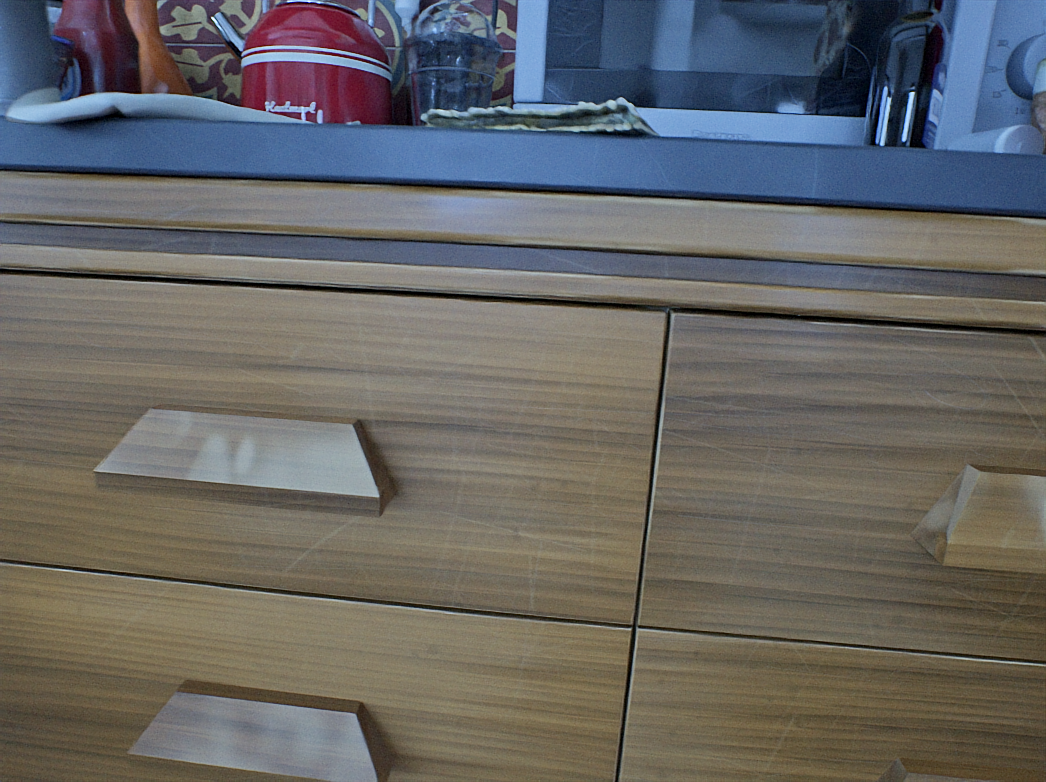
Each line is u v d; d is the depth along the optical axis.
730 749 0.406
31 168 0.347
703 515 0.373
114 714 0.447
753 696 0.396
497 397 0.368
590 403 0.364
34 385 0.394
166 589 0.419
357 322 0.366
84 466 0.404
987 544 0.327
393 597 0.404
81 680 0.443
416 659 0.413
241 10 0.856
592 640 0.398
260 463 0.362
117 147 0.339
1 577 0.429
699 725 0.404
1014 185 0.303
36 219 0.358
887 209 0.319
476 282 0.347
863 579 0.372
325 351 0.371
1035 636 0.370
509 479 0.379
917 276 0.331
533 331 0.358
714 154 0.313
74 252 0.365
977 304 0.326
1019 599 0.366
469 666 0.410
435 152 0.325
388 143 0.326
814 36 0.507
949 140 0.473
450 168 0.326
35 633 0.437
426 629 0.407
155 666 0.434
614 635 0.395
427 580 0.399
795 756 0.403
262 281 0.365
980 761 0.392
